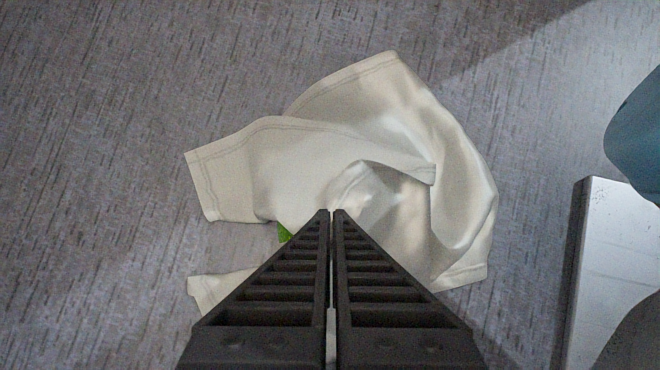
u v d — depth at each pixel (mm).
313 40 294
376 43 294
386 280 126
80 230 271
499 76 291
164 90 287
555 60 293
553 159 281
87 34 294
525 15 299
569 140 283
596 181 269
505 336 261
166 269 267
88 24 295
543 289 266
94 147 280
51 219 272
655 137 112
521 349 260
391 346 91
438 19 298
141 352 258
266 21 297
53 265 267
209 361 88
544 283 267
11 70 289
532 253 270
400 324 109
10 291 264
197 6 298
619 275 259
